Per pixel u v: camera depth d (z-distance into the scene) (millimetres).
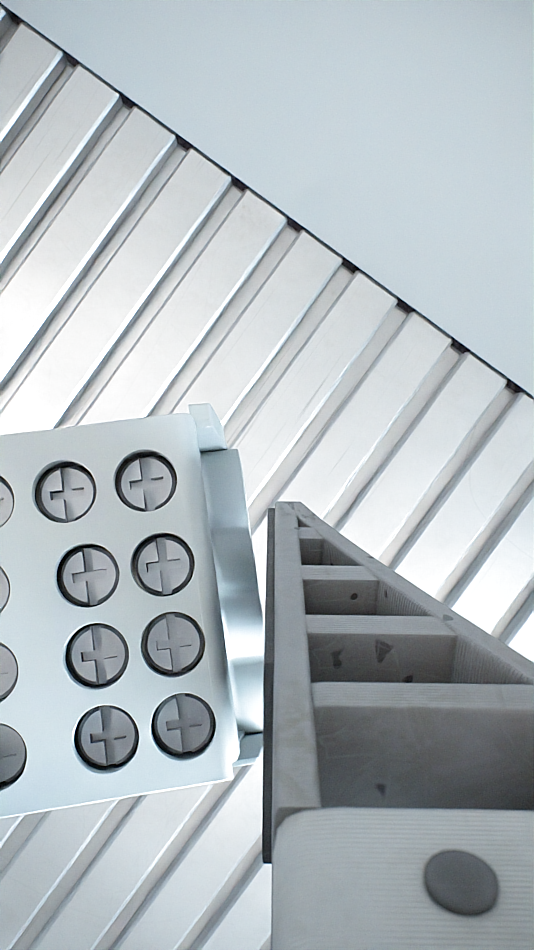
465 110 202
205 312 378
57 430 103
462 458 394
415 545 383
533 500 383
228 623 122
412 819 53
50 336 390
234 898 388
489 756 68
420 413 385
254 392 392
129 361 379
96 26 319
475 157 219
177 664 104
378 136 245
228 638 121
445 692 69
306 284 379
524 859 50
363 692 68
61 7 325
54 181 377
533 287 270
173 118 359
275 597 87
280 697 67
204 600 102
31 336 379
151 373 379
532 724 67
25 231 381
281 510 113
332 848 51
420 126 223
